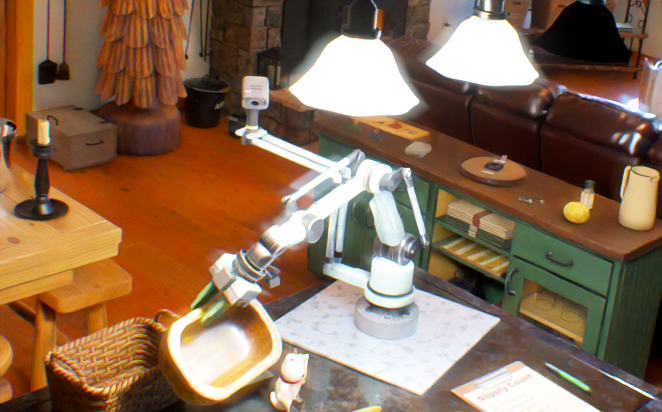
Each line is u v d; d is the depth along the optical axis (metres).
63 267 3.294
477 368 2.535
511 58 2.075
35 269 3.219
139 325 2.347
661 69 6.291
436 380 2.453
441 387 2.439
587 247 3.774
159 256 4.920
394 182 2.417
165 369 2.060
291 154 2.677
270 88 6.601
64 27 6.010
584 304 3.835
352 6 1.817
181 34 6.057
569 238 3.817
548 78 8.648
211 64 6.908
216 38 6.813
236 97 6.786
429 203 4.282
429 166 4.259
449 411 2.352
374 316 2.599
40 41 5.971
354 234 4.566
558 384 2.510
